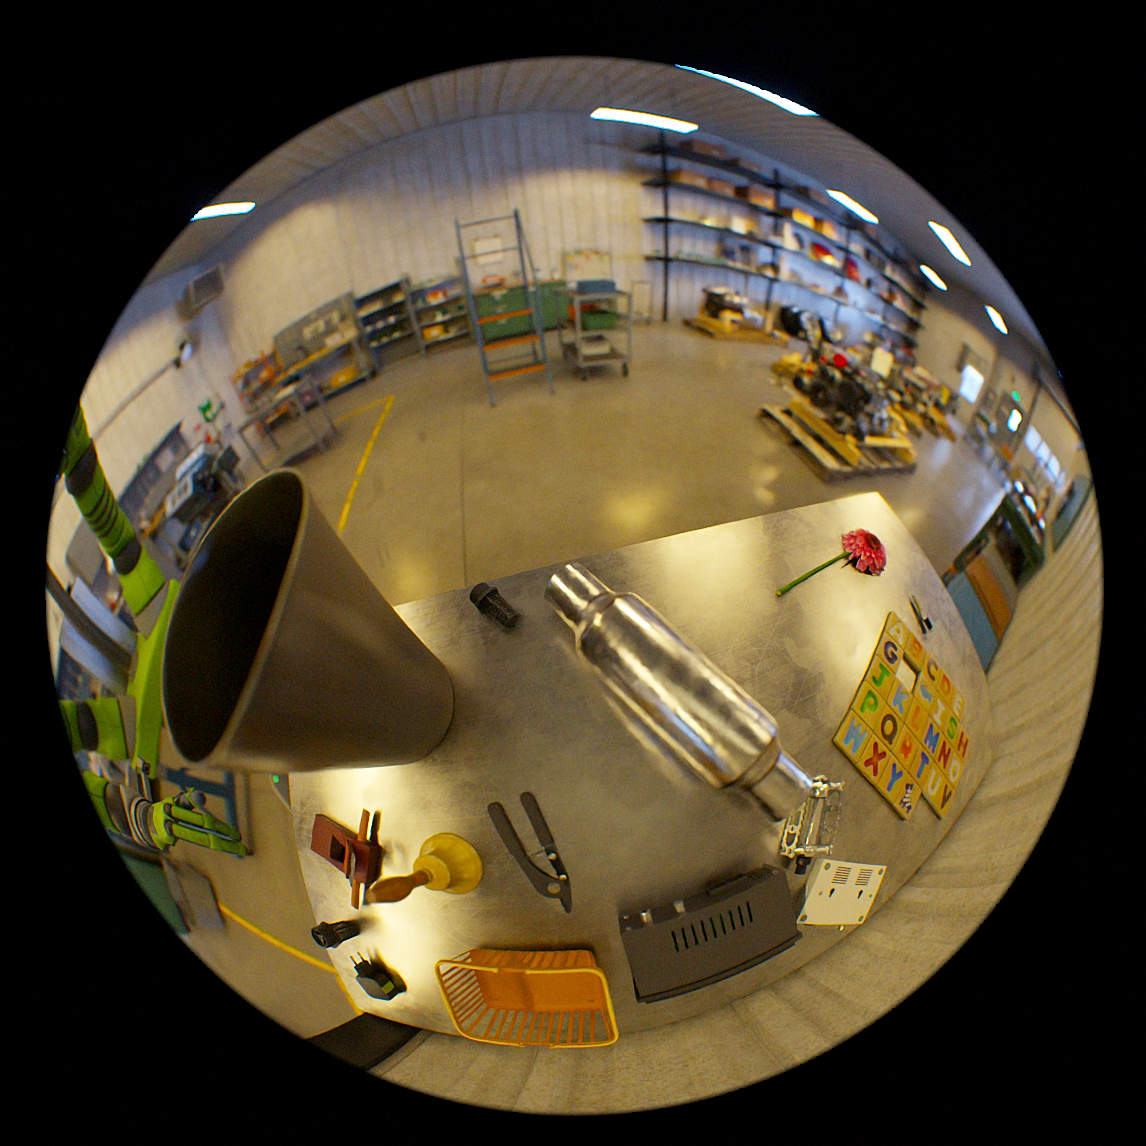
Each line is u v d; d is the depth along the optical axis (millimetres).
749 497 1801
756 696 357
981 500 1824
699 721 267
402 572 1670
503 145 1371
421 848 273
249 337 2416
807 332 2567
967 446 2729
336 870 243
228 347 2243
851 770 278
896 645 349
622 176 2150
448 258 3030
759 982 129
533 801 308
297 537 260
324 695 150
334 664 161
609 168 2004
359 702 187
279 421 4036
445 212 2300
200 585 169
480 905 240
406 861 267
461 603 464
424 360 4076
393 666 240
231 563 208
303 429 3409
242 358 2626
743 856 252
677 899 234
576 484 1935
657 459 2033
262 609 251
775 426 2253
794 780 231
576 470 2012
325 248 1958
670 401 2511
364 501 2083
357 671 186
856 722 305
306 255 1867
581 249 3368
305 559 145
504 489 1964
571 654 411
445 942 204
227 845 108
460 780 329
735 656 389
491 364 3413
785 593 432
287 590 123
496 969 145
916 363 4528
